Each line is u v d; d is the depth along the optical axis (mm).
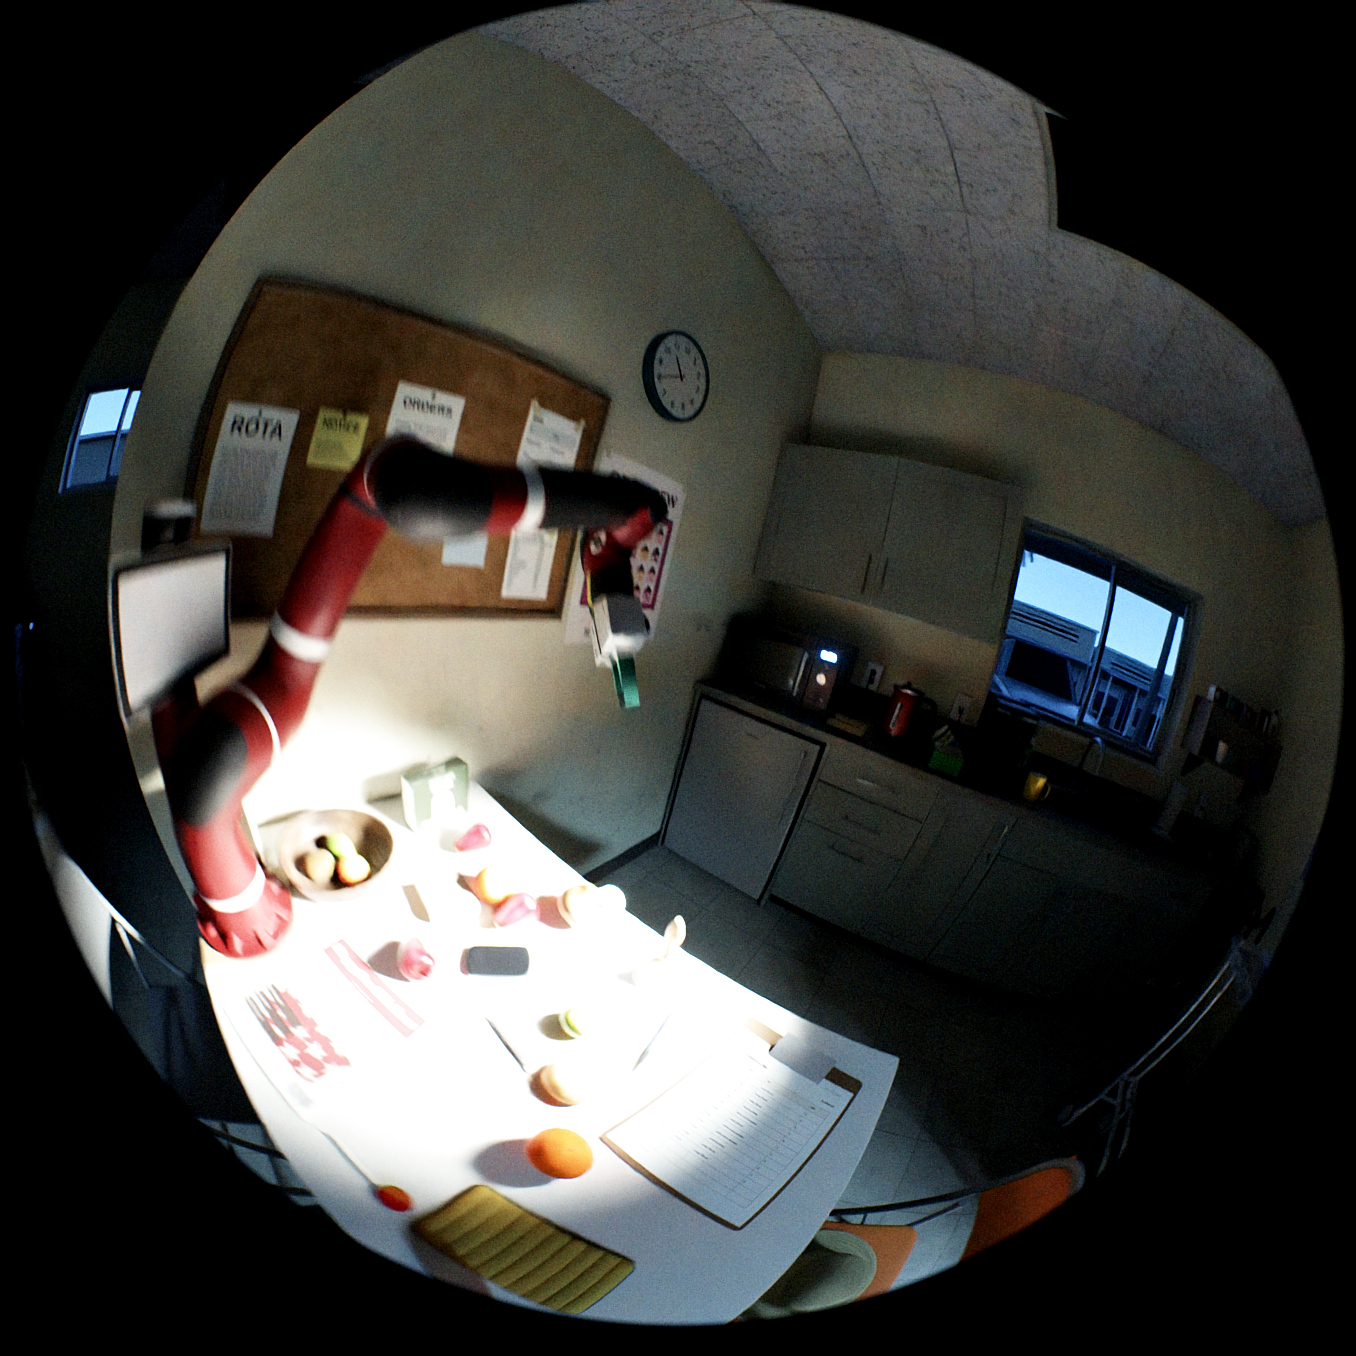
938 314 1140
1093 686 1308
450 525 374
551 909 638
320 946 357
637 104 368
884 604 1555
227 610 324
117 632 108
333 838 528
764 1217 130
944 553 1401
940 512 1390
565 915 590
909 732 1466
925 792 1271
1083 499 1196
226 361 222
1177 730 919
